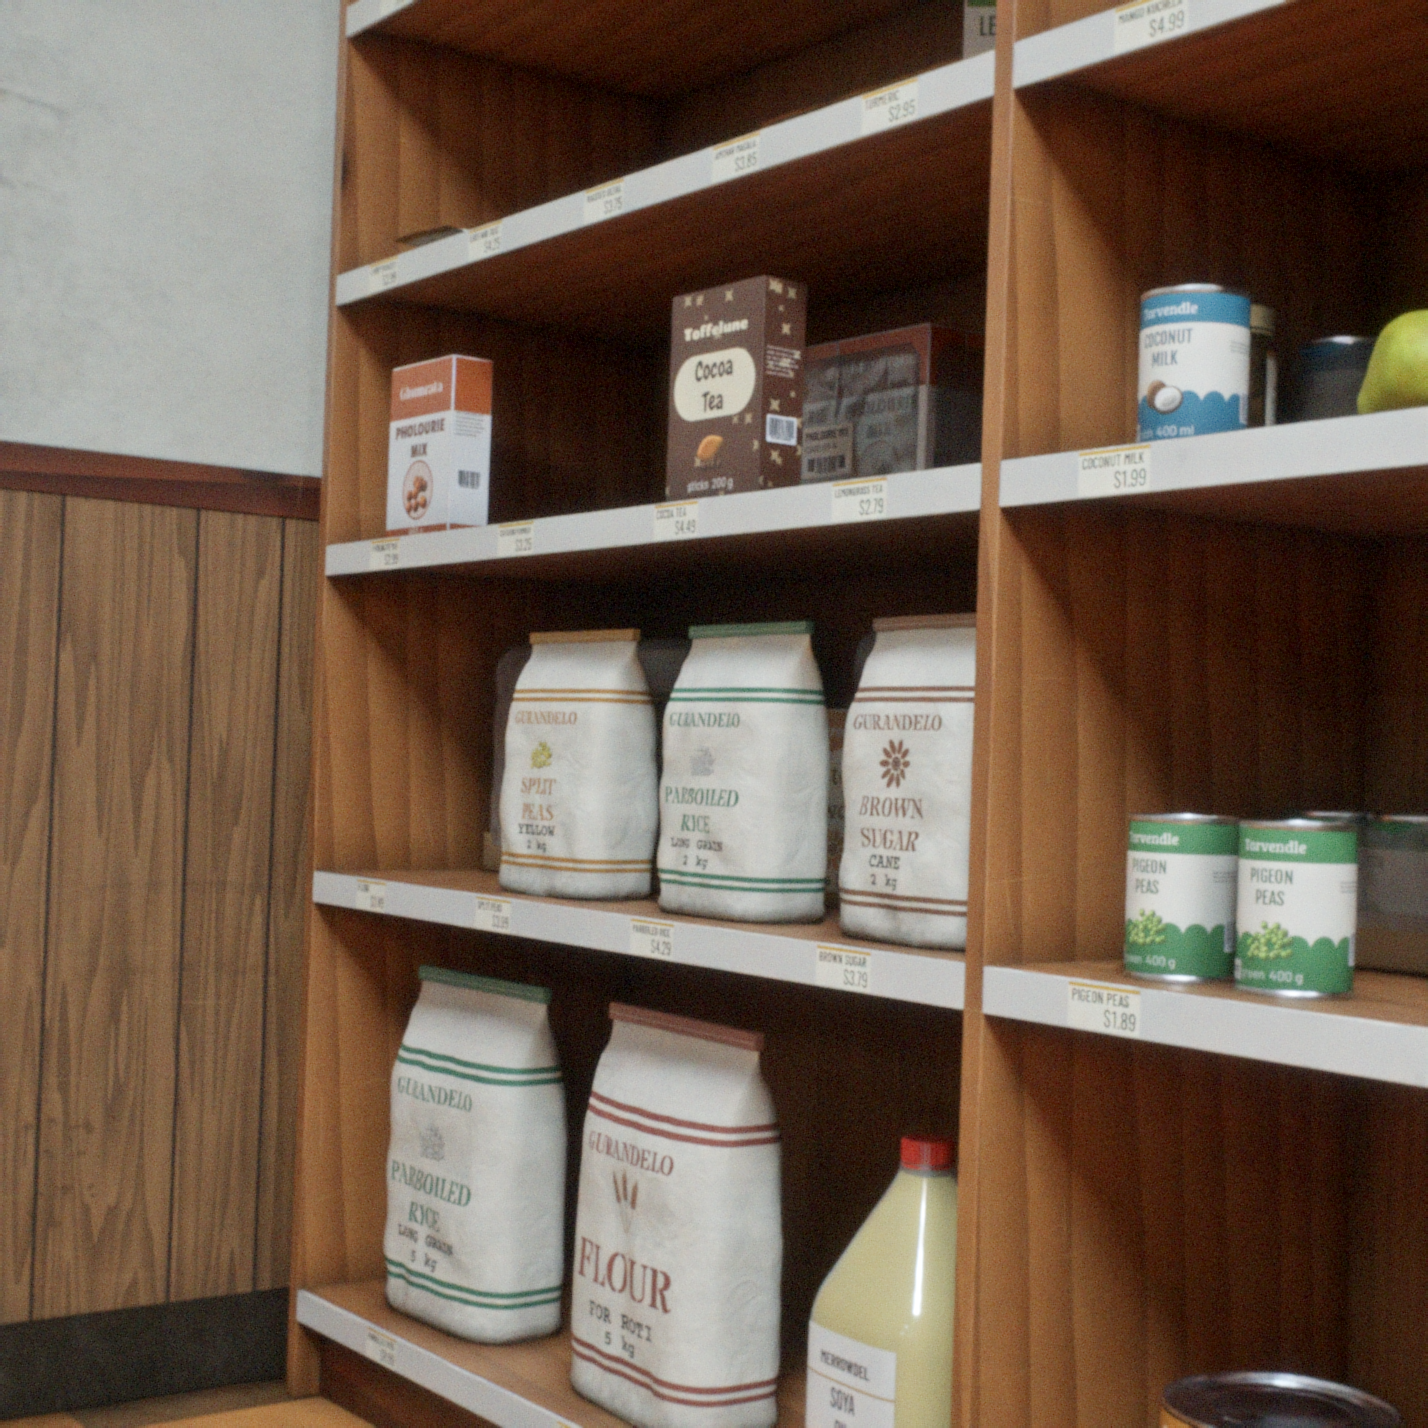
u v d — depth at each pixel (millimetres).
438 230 2287
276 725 2422
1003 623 1530
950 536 1867
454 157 2465
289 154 2428
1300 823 1362
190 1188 2365
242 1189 2402
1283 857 1366
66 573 2277
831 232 2025
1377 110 1598
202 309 2367
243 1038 2401
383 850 2416
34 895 2258
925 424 2003
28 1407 2256
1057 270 1561
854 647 2309
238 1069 2398
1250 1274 1698
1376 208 1787
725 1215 1862
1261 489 1489
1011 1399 1540
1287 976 1362
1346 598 1766
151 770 2335
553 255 2159
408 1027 2333
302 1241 2359
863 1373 1659
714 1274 1858
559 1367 2091
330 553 2361
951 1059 2164
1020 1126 1544
